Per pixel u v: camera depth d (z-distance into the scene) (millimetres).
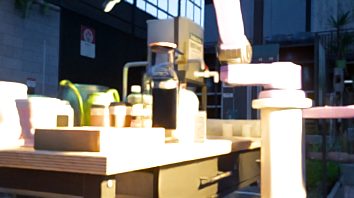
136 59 11038
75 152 647
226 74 1052
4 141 855
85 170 606
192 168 989
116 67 10146
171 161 783
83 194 656
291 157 993
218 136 1638
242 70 1043
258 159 1597
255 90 6254
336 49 10462
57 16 8253
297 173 995
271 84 1030
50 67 8044
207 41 15521
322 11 13591
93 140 651
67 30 8514
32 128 763
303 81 8731
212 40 15423
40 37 7820
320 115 957
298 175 996
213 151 999
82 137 661
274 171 1002
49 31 8039
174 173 895
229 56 1053
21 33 7406
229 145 1117
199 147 915
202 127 1024
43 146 694
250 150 1489
